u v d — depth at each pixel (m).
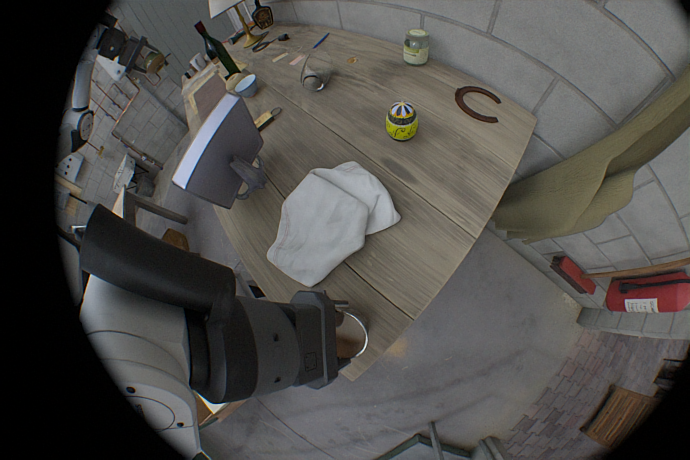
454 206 0.342
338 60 0.526
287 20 0.764
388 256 0.312
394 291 0.290
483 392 0.737
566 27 0.207
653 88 0.123
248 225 0.331
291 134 0.412
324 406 0.709
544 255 0.878
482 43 0.383
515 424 0.555
